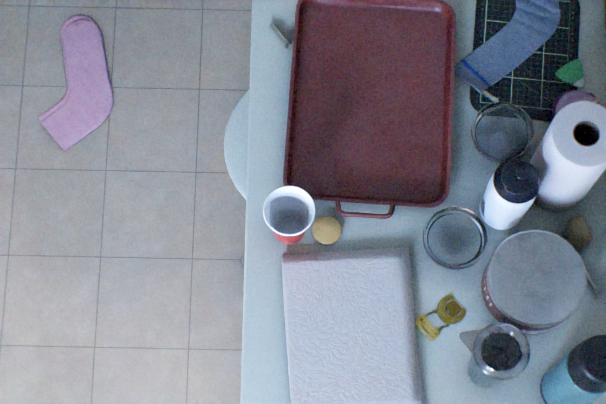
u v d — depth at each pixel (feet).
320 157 7.083
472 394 6.720
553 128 6.362
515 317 6.583
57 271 9.444
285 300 6.828
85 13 10.055
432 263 6.924
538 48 7.293
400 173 7.063
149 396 9.185
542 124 7.168
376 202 6.945
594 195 7.050
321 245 6.945
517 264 6.668
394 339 6.760
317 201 7.017
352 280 6.850
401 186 7.041
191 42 9.995
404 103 7.184
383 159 7.085
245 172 8.102
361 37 7.298
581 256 6.947
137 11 10.066
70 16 10.045
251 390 6.709
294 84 7.155
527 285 6.636
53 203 9.597
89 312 9.358
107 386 9.202
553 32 7.318
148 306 9.377
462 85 7.230
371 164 7.076
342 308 6.805
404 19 7.335
